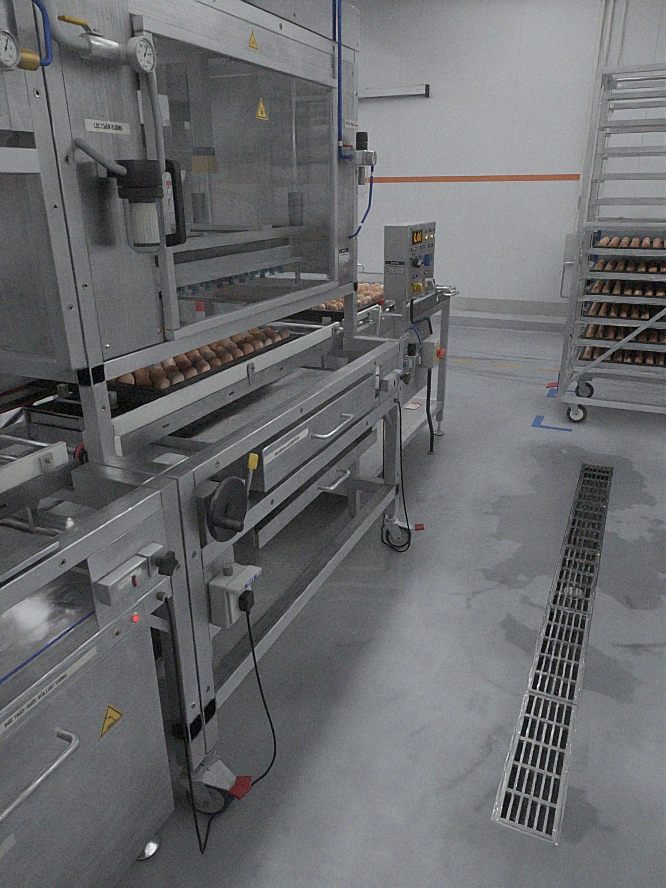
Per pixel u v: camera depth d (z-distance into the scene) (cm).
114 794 128.3
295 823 157.4
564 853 149.7
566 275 645.9
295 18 179.6
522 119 615.9
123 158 129.8
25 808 107.3
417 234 269.1
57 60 112.6
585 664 208.7
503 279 672.2
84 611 122.8
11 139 120.2
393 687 199.9
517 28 592.9
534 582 252.0
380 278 381.3
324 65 198.9
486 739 180.8
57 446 133.5
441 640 220.4
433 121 649.1
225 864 148.0
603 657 211.7
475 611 235.2
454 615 233.1
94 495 133.8
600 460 363.0
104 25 120.7
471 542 280.8
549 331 670.3
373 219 707.7
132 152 131.8
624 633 222.9
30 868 110.4
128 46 118.5
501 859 148.5
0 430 212.8
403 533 274.8
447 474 347.3
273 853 150.4
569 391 484.8
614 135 589.6
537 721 186.8
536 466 356.1
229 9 153.3
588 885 142.8
